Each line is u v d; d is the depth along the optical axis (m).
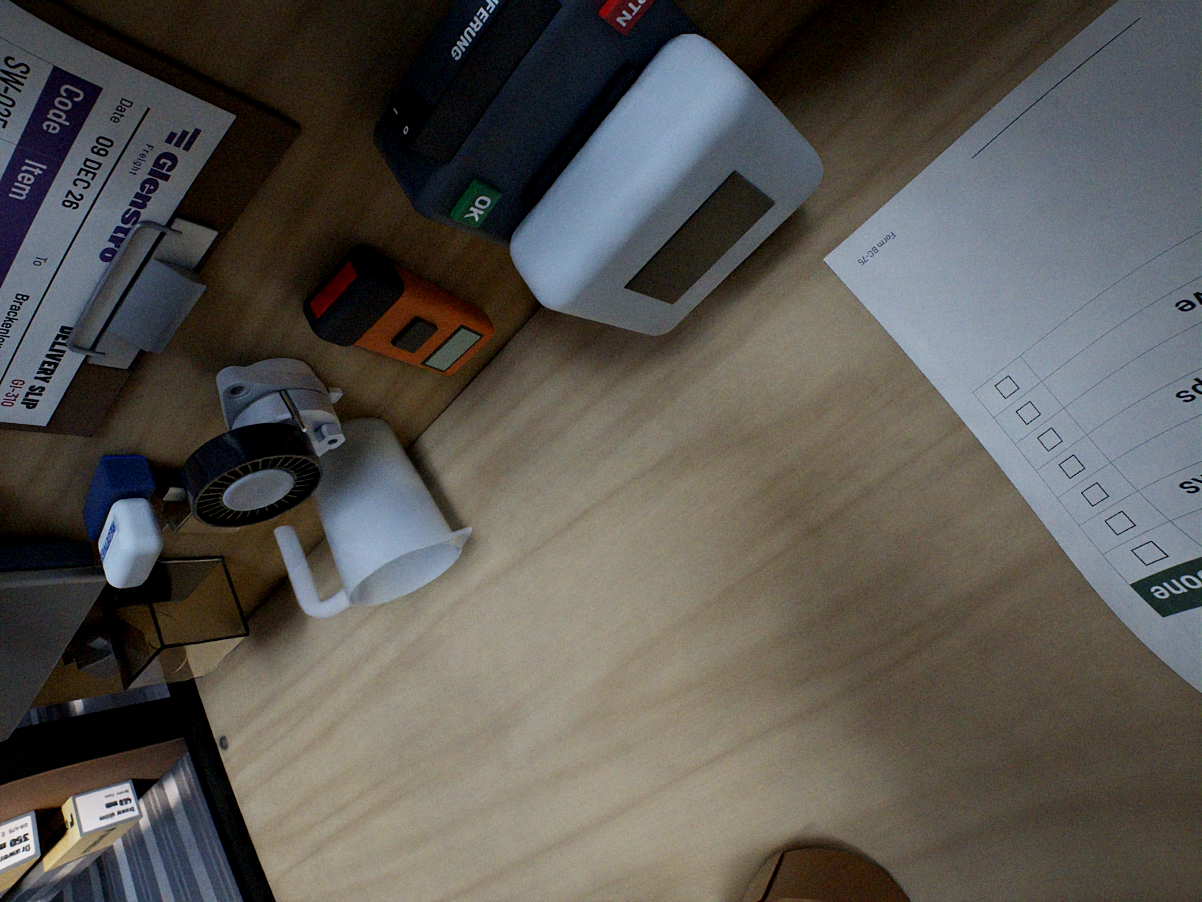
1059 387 0.321
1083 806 0.310
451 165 0.283
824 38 0.395
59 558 0.437
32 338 0.315
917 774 0.353
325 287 0.379
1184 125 0.300
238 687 0.744
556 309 0.321
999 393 0.338
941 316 0.356
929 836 0.347
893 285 0.371
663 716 0.445
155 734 0.755
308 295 0.392
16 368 0.323
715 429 0.430
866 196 0.381
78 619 0.472
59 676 0.629
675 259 0.328
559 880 0.488
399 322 0.409
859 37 0.382
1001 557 0.336
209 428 0.446
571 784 0.485
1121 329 0.306
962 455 0.349
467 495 0.553
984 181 0.343
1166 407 0.296
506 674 0.523
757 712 0.408
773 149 0.294
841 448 0.386
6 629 0.435
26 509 0.417
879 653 0.369
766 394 0.412
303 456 0.393
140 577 0.419
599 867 0.469
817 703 0.388
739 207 0.318
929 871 0.346
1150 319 0.300
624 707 0.462
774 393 0.409
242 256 0.348
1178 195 0.298
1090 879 0.310
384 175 0.350
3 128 0.235
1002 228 0.338
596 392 0.483
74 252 0.291
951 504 0.351
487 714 0.533
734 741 0.416
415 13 0.286
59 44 0.223
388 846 0.596
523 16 0.243
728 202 0.310
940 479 0.355
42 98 0.234
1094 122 0.315
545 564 0.505
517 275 0.472
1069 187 0.319
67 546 0.446
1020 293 0.333
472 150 0.280
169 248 0.314
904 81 0.367
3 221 0.262
